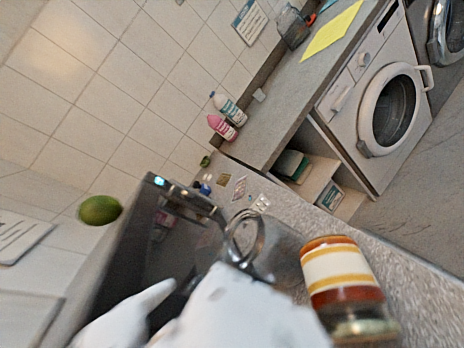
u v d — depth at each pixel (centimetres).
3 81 75.2
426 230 88.1
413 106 91.2
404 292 21.2
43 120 83.4
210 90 109.8
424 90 87.2
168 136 107.4
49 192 81.0
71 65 82.1
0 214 57.6
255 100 114.7
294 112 68.2
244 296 8.7
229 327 6.1
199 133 114.4
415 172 104.4
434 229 86.2
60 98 83.7
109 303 14.8
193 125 111.5
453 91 111.8
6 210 60.0
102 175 99.2
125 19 85.2
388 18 71.6
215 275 10.2
